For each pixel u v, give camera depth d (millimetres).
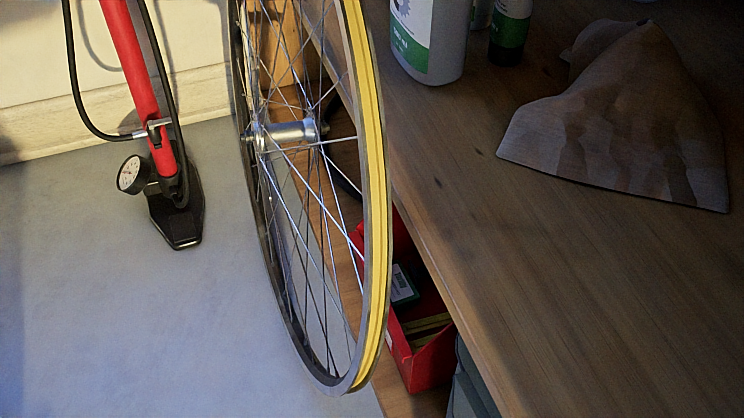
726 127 593
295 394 919
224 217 1129
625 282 484
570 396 426
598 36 624
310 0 729
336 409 905
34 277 1049
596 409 421
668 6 720
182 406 908
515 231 515
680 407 421
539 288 481
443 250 504
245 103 1076
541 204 534
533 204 534
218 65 1235
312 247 1087
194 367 946
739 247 505
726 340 453
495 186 547
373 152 521
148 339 976
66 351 963
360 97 503
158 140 1005
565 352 447
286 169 1203
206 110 1284
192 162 1216
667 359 443
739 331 457
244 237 1101
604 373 437
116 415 900
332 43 677
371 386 926
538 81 636
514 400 425
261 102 1308
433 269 499
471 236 512
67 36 855
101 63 1158
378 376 838
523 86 631
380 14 711
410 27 599
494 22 624
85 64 1150
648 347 449
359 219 1008
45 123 1191
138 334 981
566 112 562
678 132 561
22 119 1171
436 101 617
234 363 950
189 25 1163
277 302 1000
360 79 513
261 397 916
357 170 1075
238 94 1068
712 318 464
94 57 1146
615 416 417
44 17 1067
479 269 492
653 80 554
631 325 460
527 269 492
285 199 1156
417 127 594
